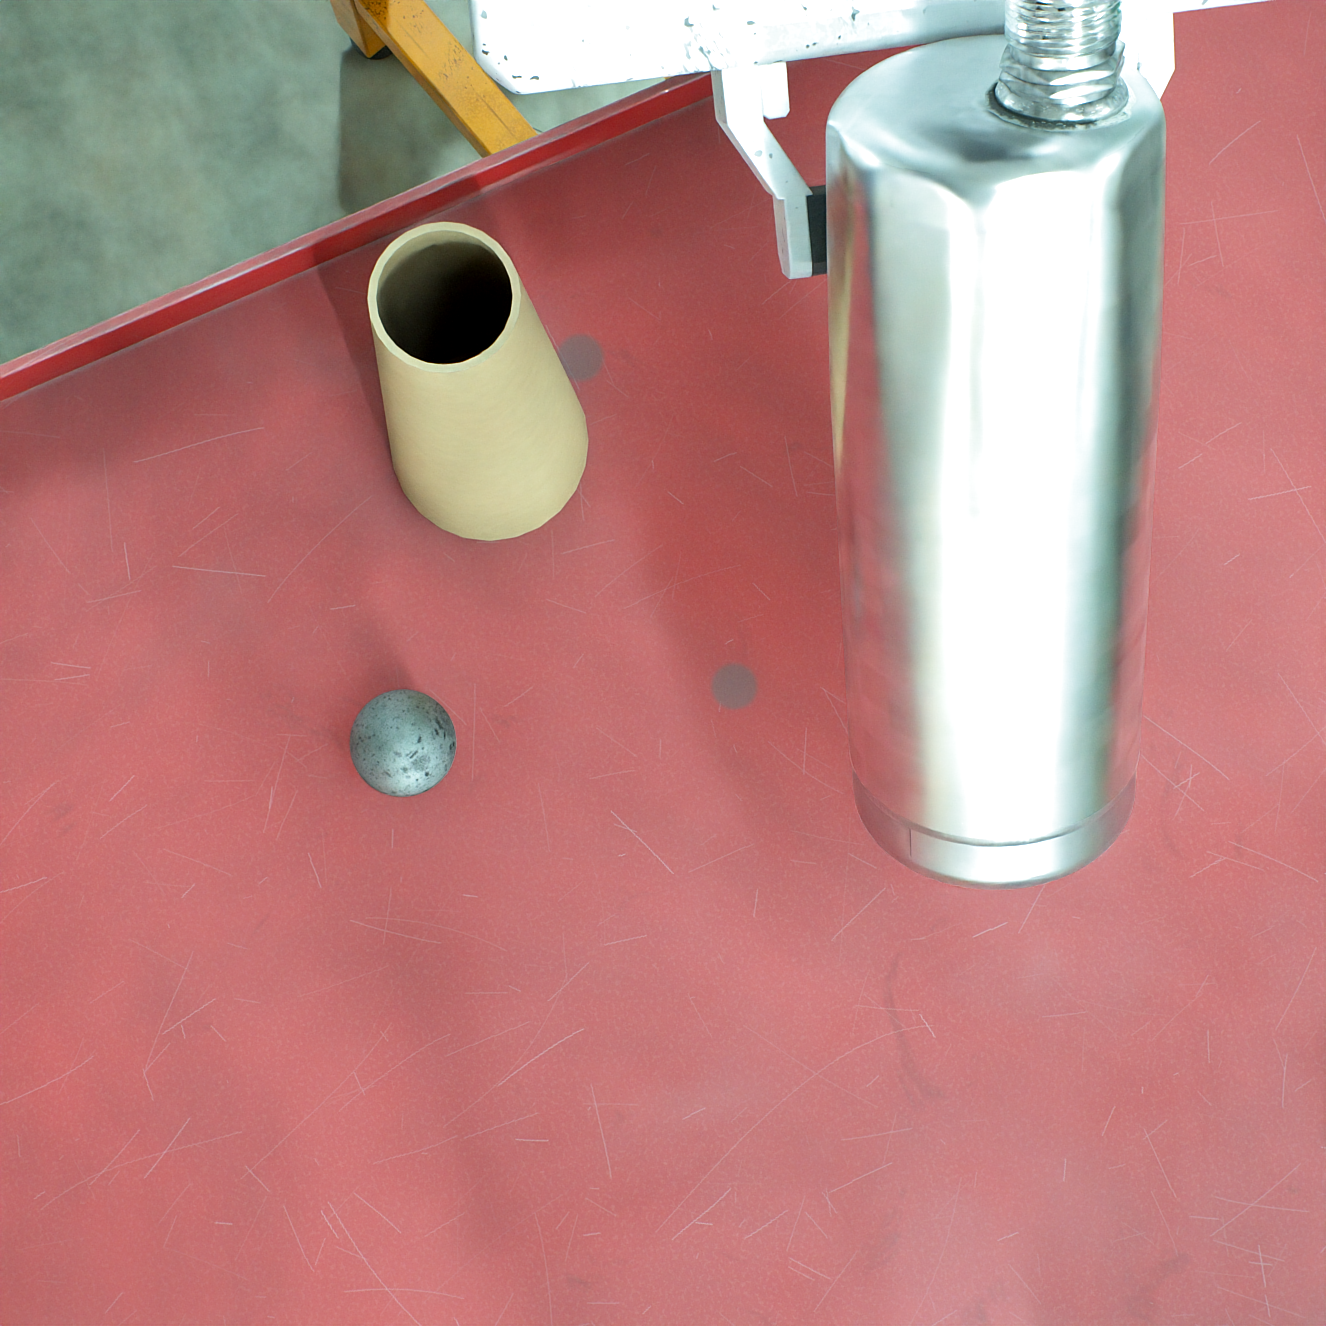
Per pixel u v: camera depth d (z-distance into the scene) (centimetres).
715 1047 68.7
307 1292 67.9
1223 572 70.3
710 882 69.2
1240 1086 68.7
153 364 70.6
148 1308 67.8
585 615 70.0
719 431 70.6
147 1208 68.1
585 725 69.6
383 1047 68.6
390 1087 68.5
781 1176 68.3
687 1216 68.2
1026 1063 68.7
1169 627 70.1
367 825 69.3
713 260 71.1
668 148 71.5
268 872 69.1
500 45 45.8
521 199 71.3
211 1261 67.9
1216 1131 68.6
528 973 68.9
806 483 70.5
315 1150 68.3
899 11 46.4
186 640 69.8
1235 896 69.3
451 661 69.8
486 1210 68.1
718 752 69.6
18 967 68.7
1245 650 70.1
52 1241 67.9
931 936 69.1
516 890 69.1
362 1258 68.0
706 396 70.7
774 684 69.8
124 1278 67.9
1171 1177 68.4
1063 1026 68.9
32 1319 67.7
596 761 69.5
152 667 69.7
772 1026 68.8
